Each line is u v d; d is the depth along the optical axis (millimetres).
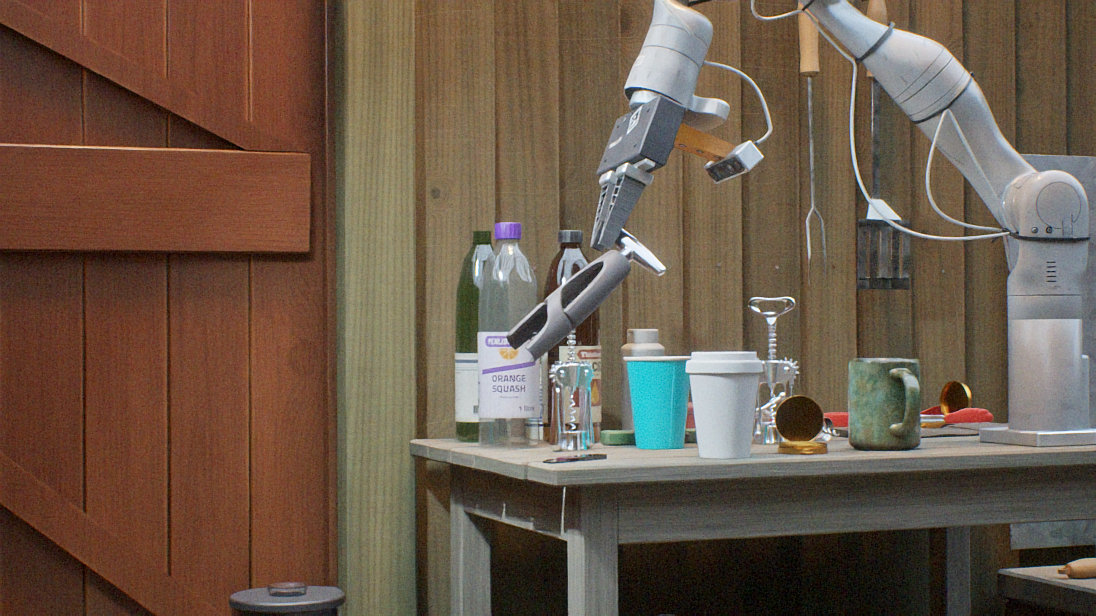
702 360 2091
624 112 2637
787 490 2119
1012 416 2317
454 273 2537
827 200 2750
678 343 2653
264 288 2495
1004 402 2858
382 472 2470
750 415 2096
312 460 2517
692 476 2035
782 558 2715
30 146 2364
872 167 2734
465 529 2425
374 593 2464
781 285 2718
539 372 2303
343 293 2469
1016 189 2316
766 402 2711
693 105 1998
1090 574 2702
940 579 2707
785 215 2721
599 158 2614
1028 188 2287
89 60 2393
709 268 2679
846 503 2147
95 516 2411
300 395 2512
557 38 2588
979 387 2849
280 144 2484
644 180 1952
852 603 2754
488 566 2436
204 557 2462
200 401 2462
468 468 2400
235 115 2462
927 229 2816
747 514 2100
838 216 2754
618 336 2618
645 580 2638
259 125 2495
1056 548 2891
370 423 2464
